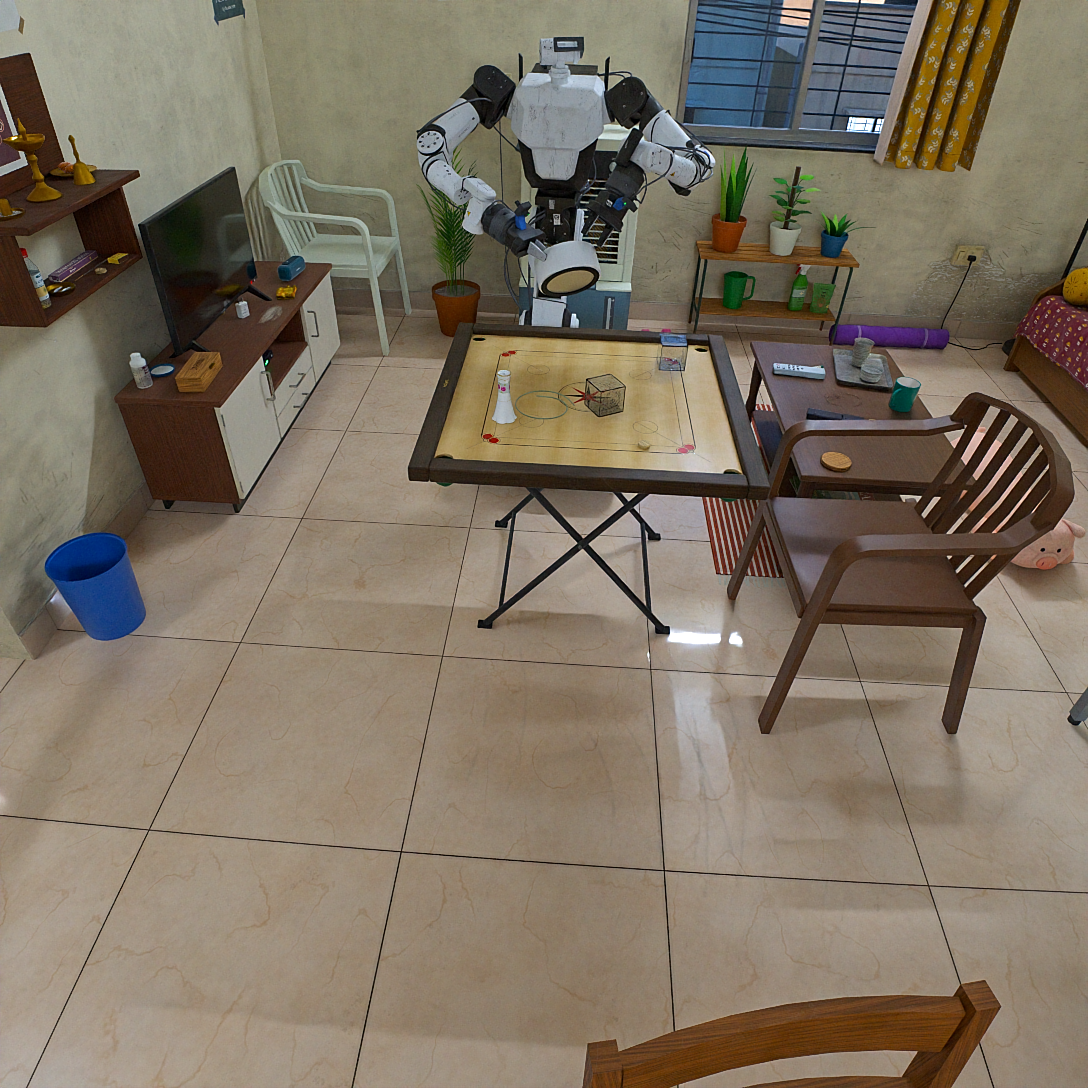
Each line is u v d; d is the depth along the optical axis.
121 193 2.145
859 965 1.542
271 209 3.330
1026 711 2.070
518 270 4.003
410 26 3.315
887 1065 1.398
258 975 1.504
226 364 2.563
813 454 2.304
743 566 2.299
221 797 1.817
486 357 2.223
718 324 4.100
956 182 3.572
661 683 2.128
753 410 3.069
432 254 3.976
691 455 1.830
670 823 1.792
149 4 2.484
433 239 3.925
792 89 3.470
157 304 2.690
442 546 2.578
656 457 1.819
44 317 1.862
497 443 1.853
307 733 1.970
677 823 1.792
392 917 1.604
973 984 0.691
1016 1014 1.466
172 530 2.614
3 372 1.961
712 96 3.514
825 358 2.837
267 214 3.595
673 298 4.044
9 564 2.028
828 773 1.907
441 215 3.613
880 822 1.800
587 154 2.246
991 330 4.019
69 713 1.997
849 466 2.237
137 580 2.411
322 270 3.283
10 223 1.724
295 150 3.682
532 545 2.592
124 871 1.664
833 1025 0.688
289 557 2.516
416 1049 1.409
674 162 2.047
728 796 1.851
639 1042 1.427
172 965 1.512
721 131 3.600
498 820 1.789
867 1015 0.682
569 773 1.894
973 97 3.192
